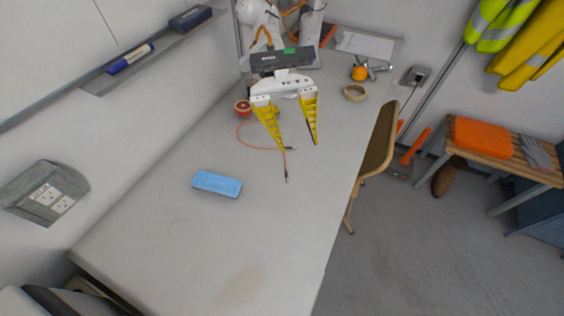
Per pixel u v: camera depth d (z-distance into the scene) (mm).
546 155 1232
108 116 575
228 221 656
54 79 439
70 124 505
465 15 1106
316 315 1183
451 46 1218
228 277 571
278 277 571
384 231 1443
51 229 551
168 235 632
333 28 1319
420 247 1386
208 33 779
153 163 771
